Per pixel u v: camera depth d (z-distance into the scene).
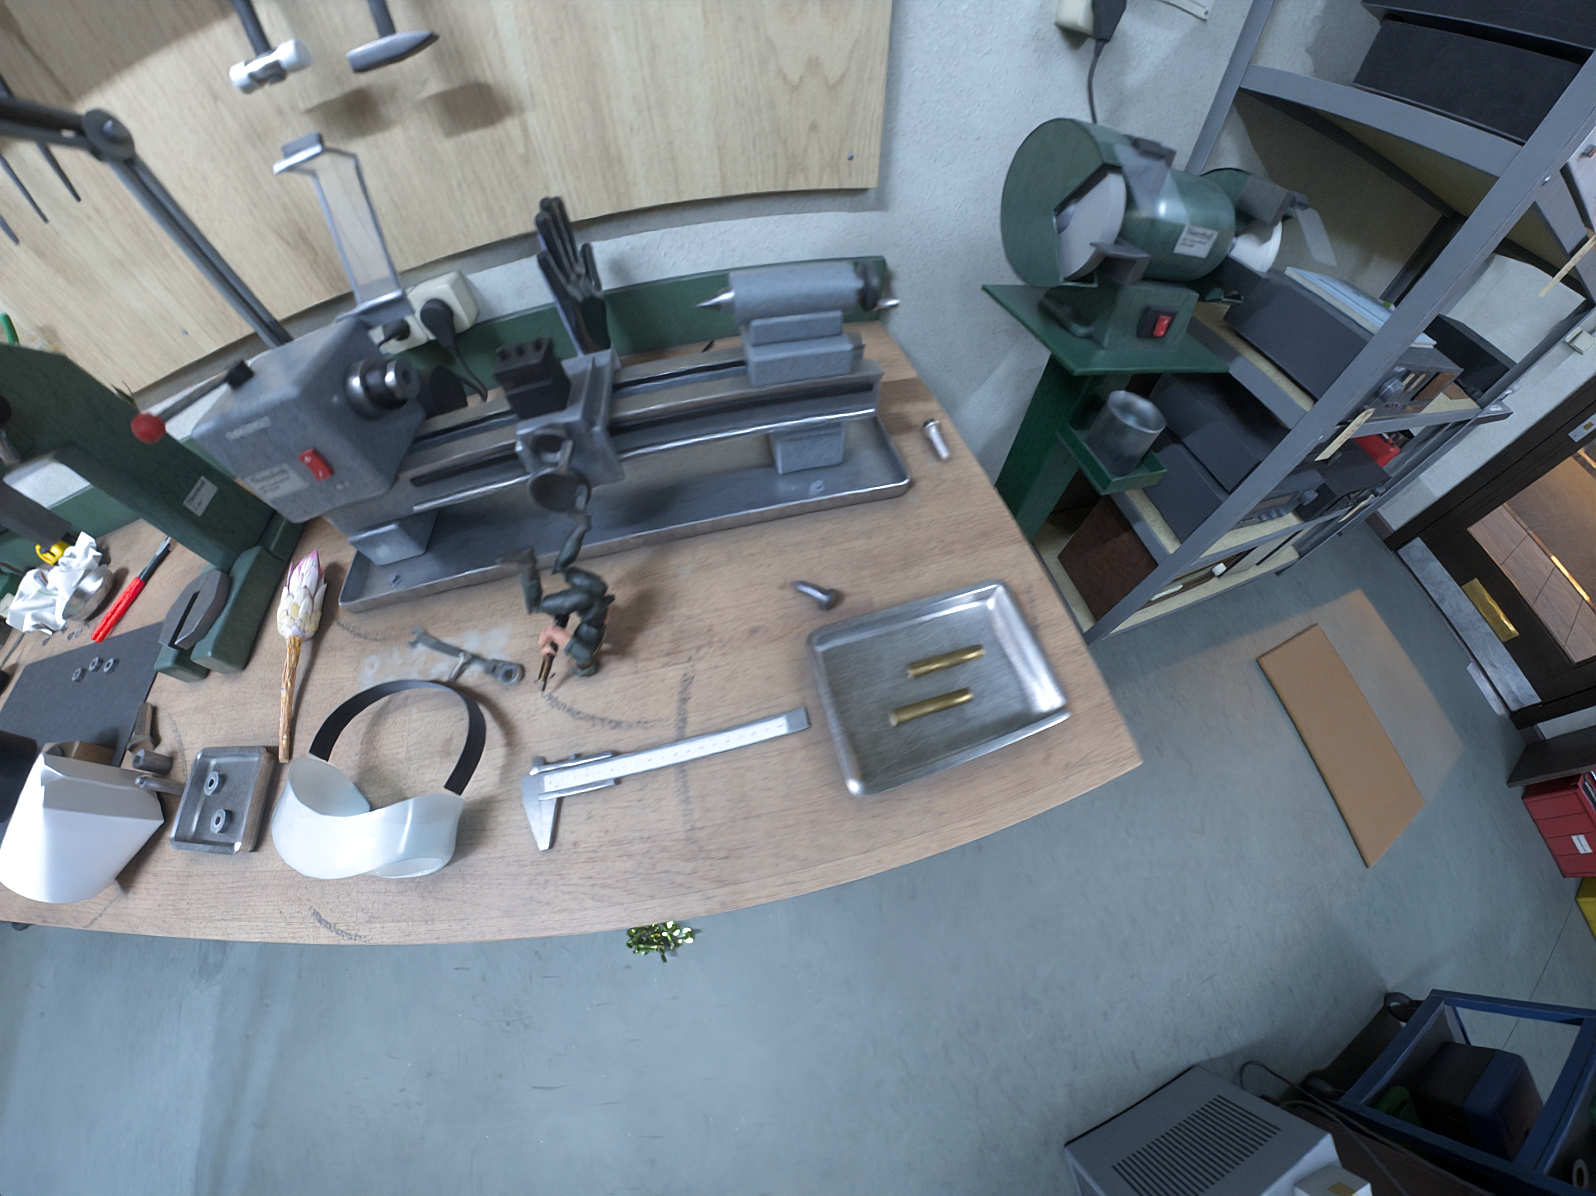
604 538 0.402
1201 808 0.933
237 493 0.334
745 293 0.309
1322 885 0.775
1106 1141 0.502
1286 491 0.722
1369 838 0.809
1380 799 0.870
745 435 0.382
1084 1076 0.617
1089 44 0.360
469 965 0.705
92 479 0.189
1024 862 0.894
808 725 0.314
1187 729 1.056
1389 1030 0.530
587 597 0.289
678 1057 0.654
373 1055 0.546
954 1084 0.632
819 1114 0.601
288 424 0.219
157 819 0.197
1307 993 0.633
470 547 0.394
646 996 0.721
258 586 0.334
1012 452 0.738
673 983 0.741
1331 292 0.446
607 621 0.337
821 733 0.314
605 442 0.325
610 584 0.379
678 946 0.776
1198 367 0.455
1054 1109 0.584
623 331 0.559
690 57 0.317
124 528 0.410
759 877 0.258
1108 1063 0.627
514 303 0.488
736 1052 0.669
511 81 0.284
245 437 0.209
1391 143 0.347
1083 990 0.723
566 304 0.408
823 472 0.453
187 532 0.276
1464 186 0.328
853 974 0.768
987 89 0.405
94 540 0.393
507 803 0.271
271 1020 0.521
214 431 0.194
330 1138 0.415
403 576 0.372
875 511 0.431
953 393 0.841
